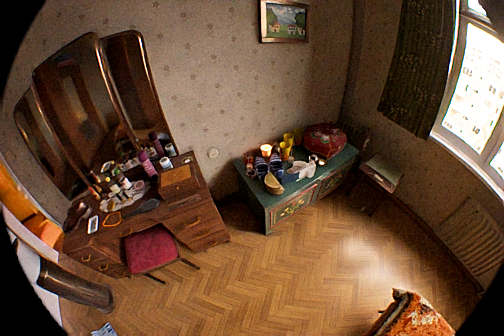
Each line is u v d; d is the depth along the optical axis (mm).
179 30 602
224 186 1412
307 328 650
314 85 1286
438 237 854
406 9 495
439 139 776
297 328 660
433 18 370
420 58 603
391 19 747
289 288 908
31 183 341
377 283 803
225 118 1051
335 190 1580
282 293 882
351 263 990
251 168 1158
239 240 1232
